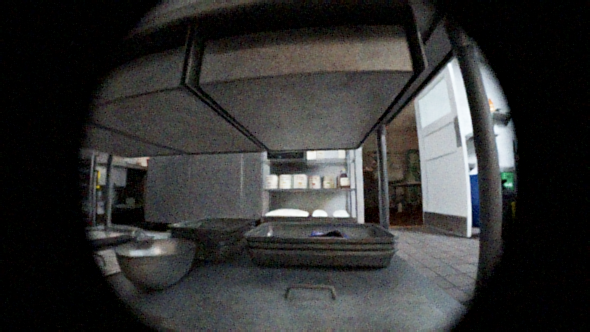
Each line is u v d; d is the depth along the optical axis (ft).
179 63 1.323
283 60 1.228
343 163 9.199
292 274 1.819
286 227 3.016
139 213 10.220
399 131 22.776
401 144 22.586
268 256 2.071
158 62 1.352
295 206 9.332
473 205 7.601
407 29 1.214
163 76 1.327
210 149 3.237
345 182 7.910
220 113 1.807
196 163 7.367
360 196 9.009
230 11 1.205
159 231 7.549
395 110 2.692
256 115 1.846
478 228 7.146
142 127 2.048
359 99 1.528
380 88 1.351
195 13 1.097
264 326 1.037
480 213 0.996
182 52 1.333
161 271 1.308
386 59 1.154
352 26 1.205
